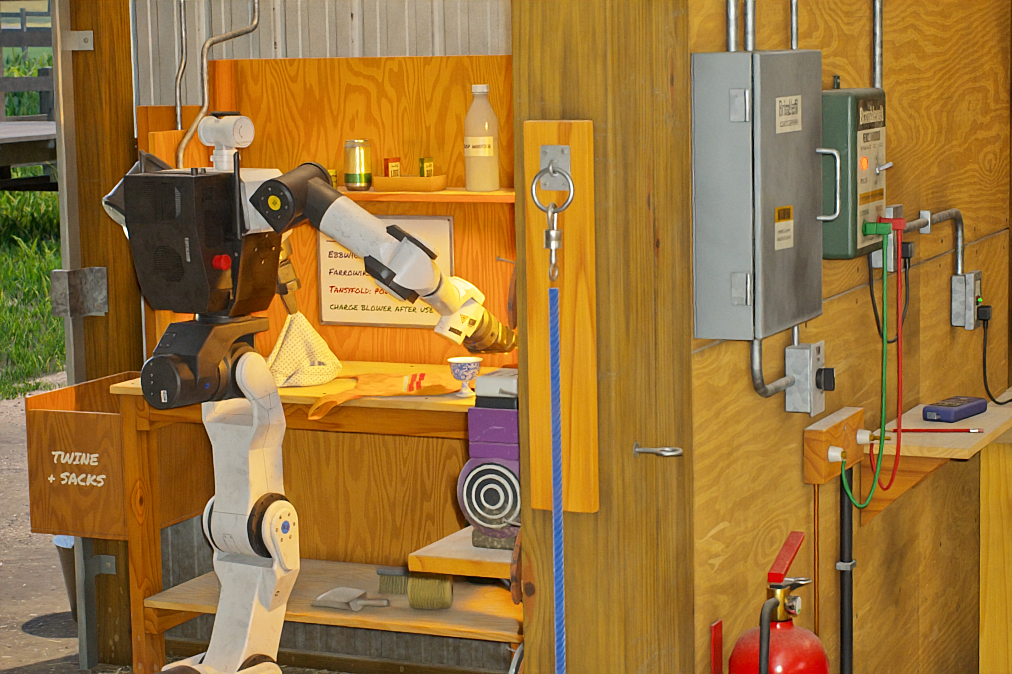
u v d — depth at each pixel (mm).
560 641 3068
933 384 4598
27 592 7179
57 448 5718
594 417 3039
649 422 3154
